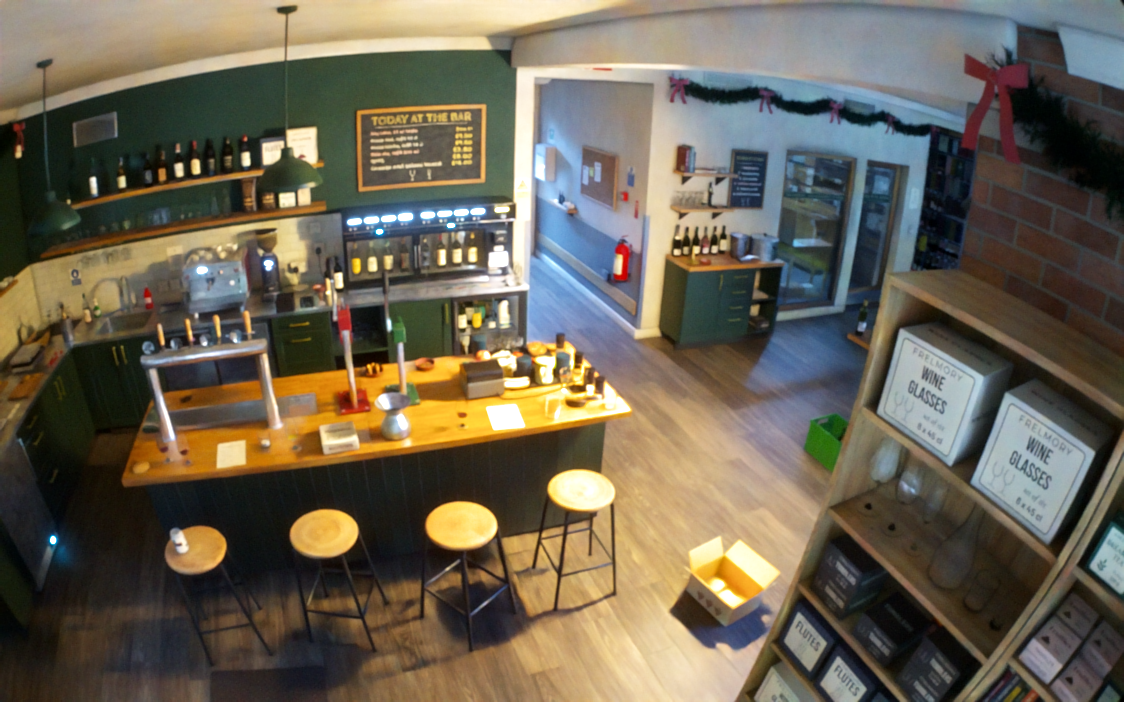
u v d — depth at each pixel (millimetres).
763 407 5061
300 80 4149
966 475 1136
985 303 1152
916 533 1441
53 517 2902
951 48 1201
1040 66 981
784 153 5974
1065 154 897
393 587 3125
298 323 4389
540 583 3228
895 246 7265
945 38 1208
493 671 2648
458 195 5038
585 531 3641
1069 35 805
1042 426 912
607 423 4792
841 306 7220
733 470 4232
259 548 2998
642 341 6230
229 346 2590
